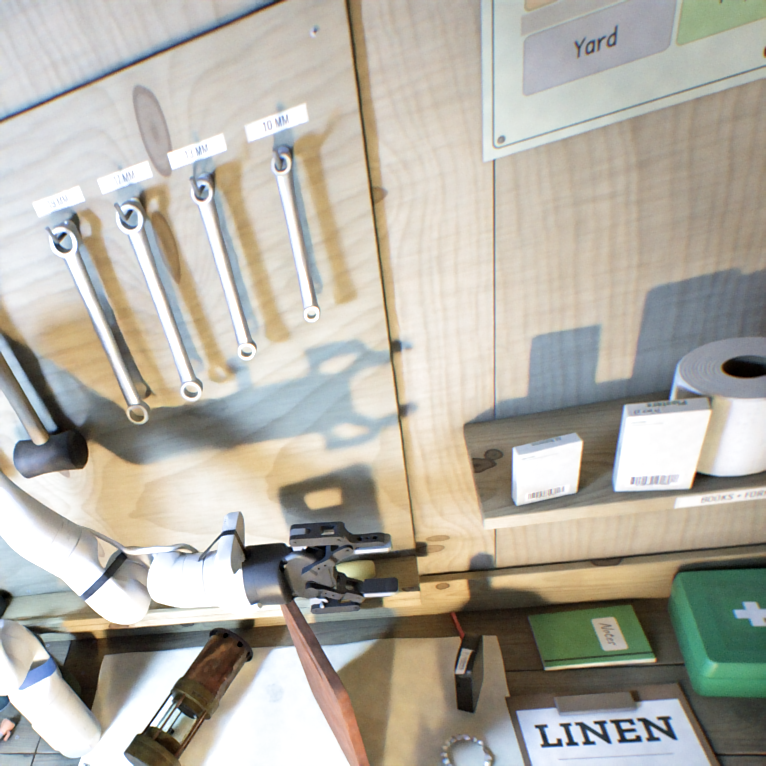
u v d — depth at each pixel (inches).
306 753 41.91
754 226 25.91
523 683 40.15
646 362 30.71
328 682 30.12
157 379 35.37
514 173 25.93
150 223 29.24
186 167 27.28
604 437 30.86
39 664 43.06
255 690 46.50
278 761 42.20
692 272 27.52
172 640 52.49
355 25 23.37
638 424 25.87
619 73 23.04
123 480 41.49
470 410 34.18
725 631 34.86
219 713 46.23
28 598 52.63
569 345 30.72
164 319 30.92
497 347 31.39
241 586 29.49
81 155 27.61
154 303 30.51
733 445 25.99
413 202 27.31
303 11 22.91
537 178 25.93
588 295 28.91
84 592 31.77
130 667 52.03
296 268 28.20
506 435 33.19
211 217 27.34
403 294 30.25
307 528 27.90
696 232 26.40
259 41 23.74
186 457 39.17
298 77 24.34
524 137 24.89
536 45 22.85
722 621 35.27
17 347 35.34
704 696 36.13
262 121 25.57
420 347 32.04
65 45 25.27
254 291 30.78
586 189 25.93
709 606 36.09
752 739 33.94
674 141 24.32
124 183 28.14
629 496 28.11
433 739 39.69
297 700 44.78
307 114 25.16
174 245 29.79
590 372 31.54
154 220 29.11
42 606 51.35
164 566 31.30
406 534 40.86
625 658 38.61
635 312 29.11
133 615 31.87
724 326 28.92
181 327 32.81
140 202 28.56
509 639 42.46
